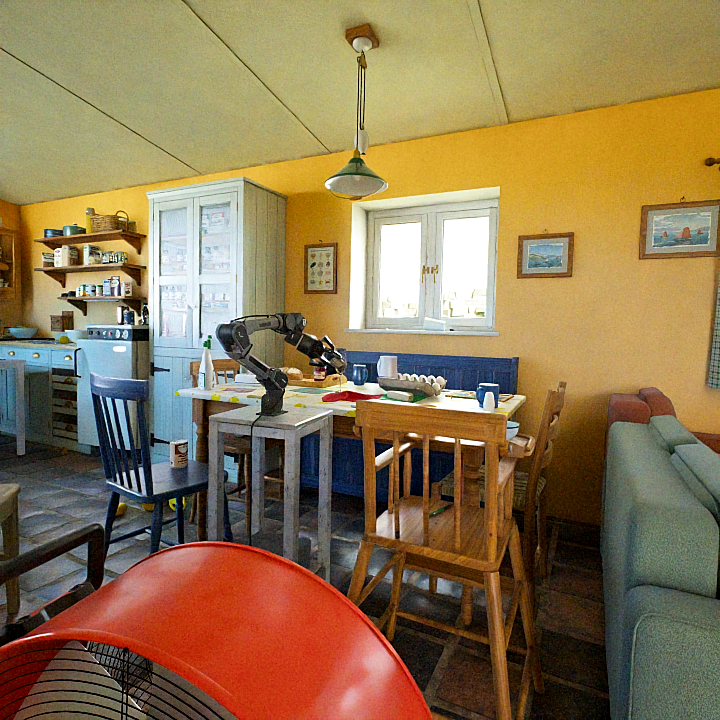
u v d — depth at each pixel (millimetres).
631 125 2443
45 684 662
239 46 2297
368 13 2025
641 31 1985
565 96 2437
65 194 4496
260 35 2212
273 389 1675
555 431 1793
